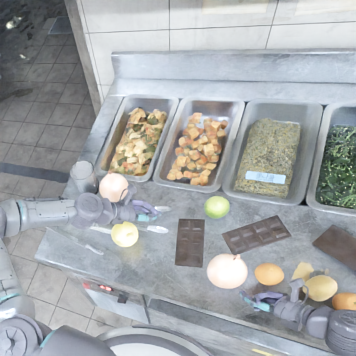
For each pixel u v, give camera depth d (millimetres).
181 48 964
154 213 729
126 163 1011
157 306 946
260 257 751
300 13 774
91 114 2248
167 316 939
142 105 1076
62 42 2668
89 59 1122
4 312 464
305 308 592
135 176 940
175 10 876
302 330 670
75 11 984
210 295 752
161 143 958
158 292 792
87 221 672
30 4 3048
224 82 977
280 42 848
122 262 852
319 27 785
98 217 696
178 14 882
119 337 423
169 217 860
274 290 715
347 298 627
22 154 2303
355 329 515
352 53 788
